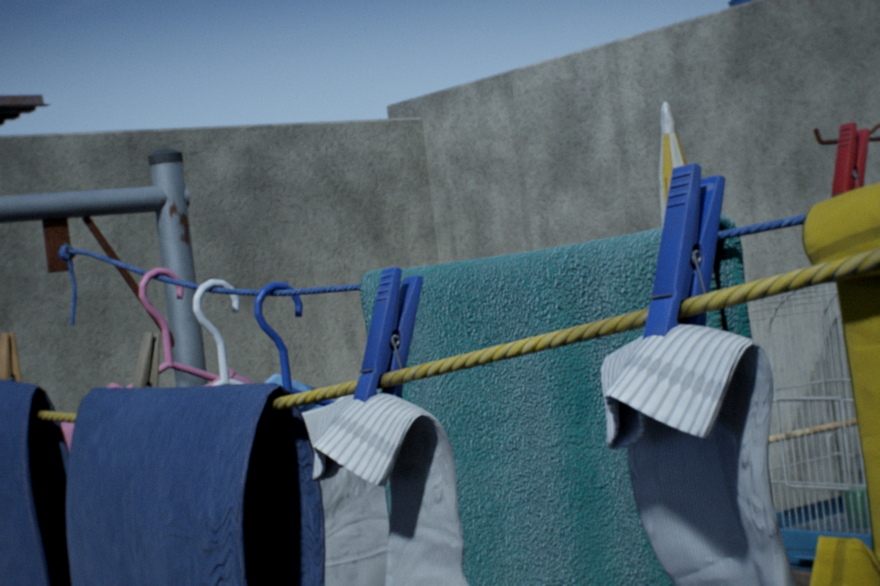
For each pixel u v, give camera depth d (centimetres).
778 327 295.1
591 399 119.9
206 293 346.0
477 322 130.2
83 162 332.0
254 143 354.8
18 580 103.6
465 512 133.1
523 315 124.8
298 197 360.2
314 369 359.9
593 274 117.5
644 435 56.9
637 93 319.6
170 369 340.2
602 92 328.0
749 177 297.3
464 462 132.7
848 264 48.1
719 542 56.8
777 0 287.7
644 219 321.5
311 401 74.8
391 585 70.8
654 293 54.6
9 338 108.7
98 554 91.3
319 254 362.4
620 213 327.1
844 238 96.6
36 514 101.7
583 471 120.7
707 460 55.9
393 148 375.4
